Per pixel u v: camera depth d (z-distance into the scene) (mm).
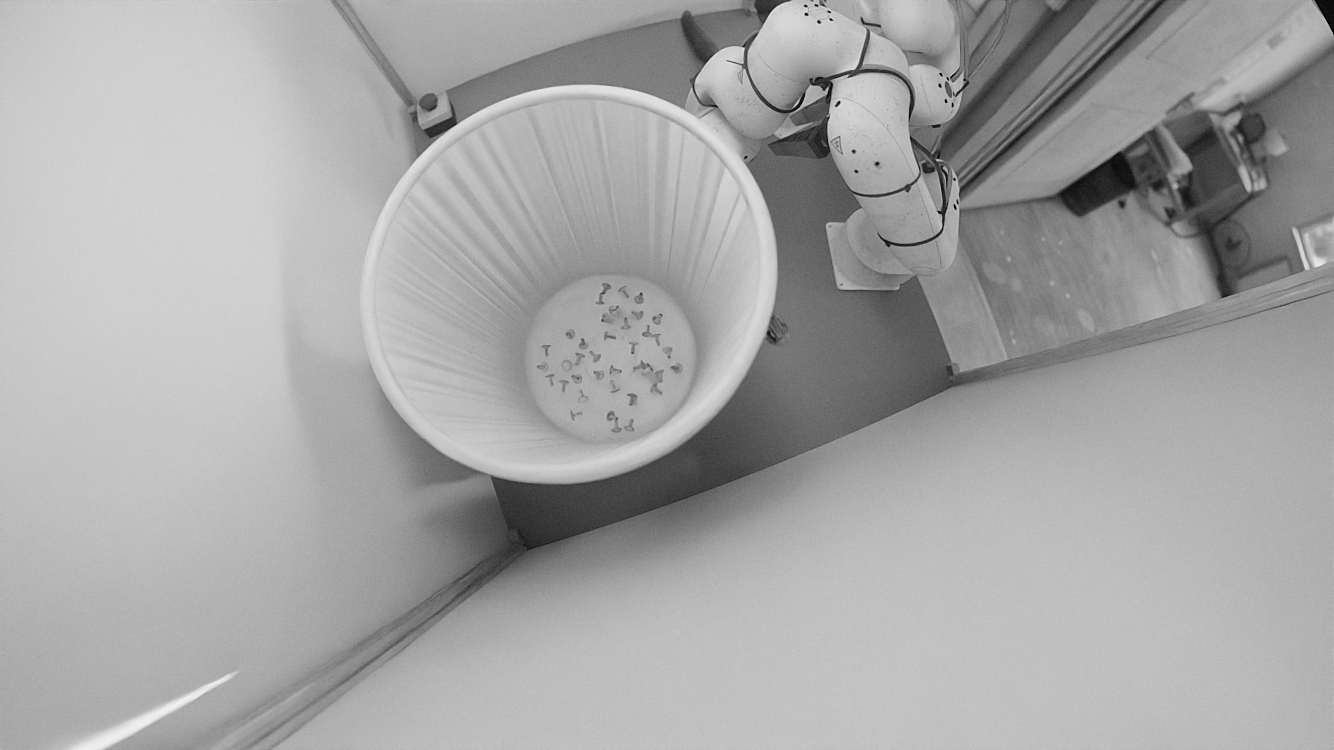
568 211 505
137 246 154
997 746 62
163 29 138
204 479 188
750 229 313
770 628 180
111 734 61
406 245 343
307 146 380
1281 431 53
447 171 340
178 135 184
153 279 168
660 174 401
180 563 150
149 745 77
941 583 149
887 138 310
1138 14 361
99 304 124
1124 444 153
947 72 367
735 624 198
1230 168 1115
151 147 157
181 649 126
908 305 705
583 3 688
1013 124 967
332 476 324
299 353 323
